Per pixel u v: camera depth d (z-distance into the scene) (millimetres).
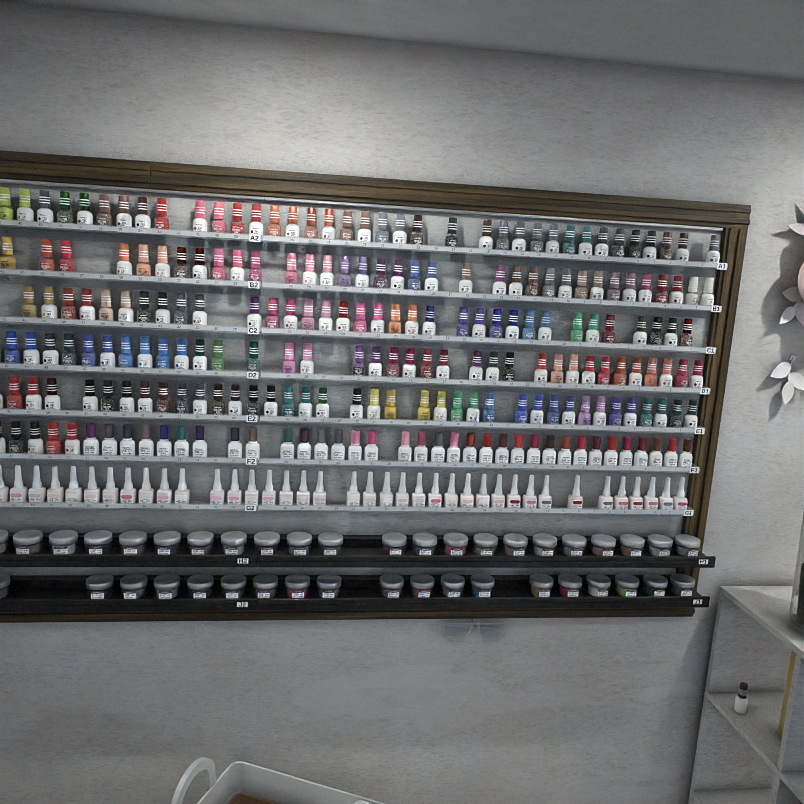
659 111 1486
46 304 1374
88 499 1450
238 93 1380
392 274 1475
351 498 1519
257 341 1448
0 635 1528
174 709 1611
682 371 1563
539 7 1187
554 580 1626
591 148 1484
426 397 1502
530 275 1484
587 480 1619
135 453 1481
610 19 1223
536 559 1529
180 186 1379
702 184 1528
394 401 1497
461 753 1725
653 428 1561
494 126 1451
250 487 1492
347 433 1529
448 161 1453
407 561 1494
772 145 1530
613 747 1775
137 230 1352
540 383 1509
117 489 1469
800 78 1496
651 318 1563
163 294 1398
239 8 1269
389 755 1701
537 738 1743
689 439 1602
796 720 1444
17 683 1554
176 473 1500
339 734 1674
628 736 1774
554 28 1281
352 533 1574
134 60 1347
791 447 1675
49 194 1366
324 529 1564
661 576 1630
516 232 1464
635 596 1582
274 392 1465
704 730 1757
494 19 1253
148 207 1392
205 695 1613
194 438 1490
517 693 1712
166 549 1438
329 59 1388
